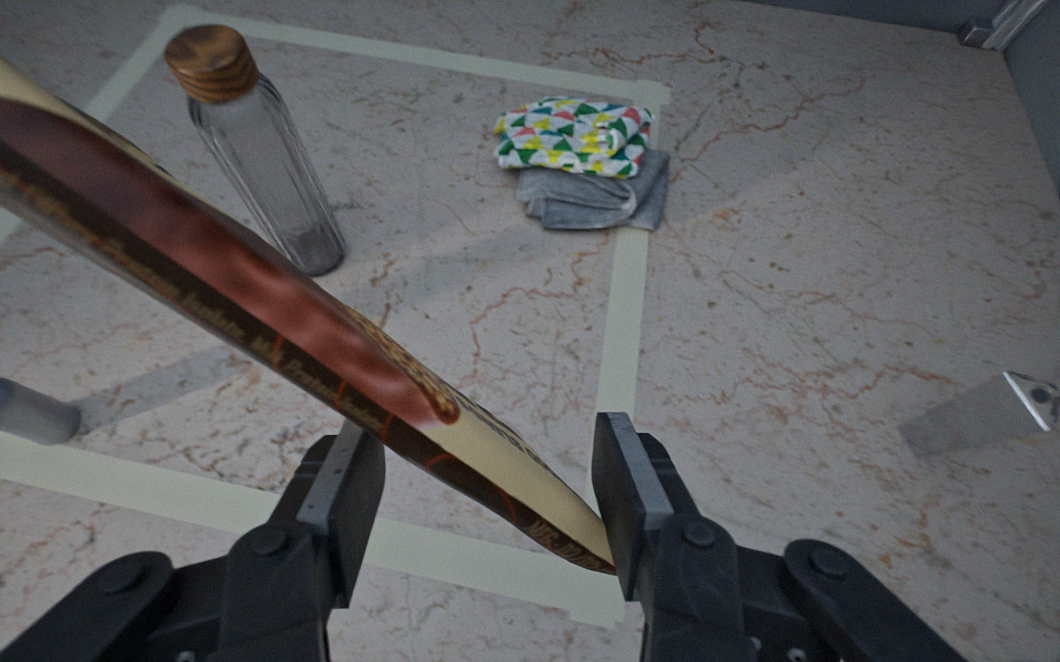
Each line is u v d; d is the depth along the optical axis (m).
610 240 0.550
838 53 0.719
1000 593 0.403
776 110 0.658
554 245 0.544
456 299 0.509
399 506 0.416
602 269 0.532
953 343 0.507
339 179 0.575
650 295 0.520
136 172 0.058
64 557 0.389
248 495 0.415
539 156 0.539
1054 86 0.641
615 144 0.517
